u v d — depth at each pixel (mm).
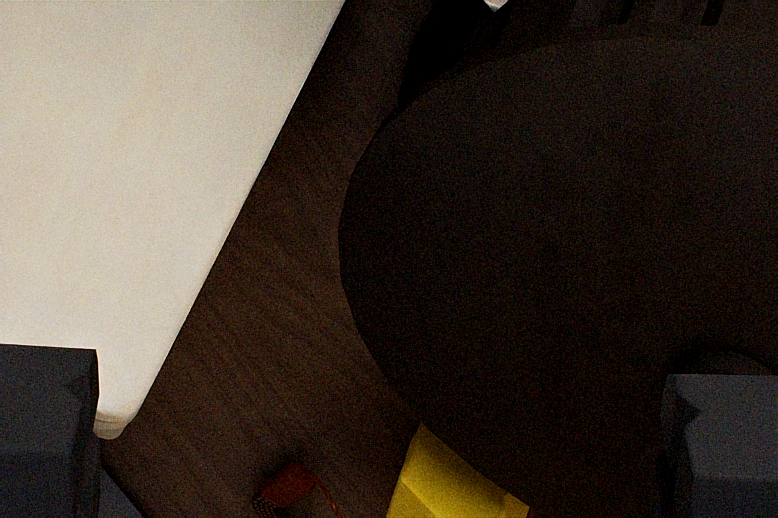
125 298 424
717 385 184
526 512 580
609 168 439
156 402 651
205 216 439
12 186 428
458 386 509
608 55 424
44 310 417
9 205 425
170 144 445
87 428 183
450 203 463
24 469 172
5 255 420
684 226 443
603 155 437
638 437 498
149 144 443
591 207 448
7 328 413
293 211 565
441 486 570
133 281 426
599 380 487
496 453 524
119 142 441
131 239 431
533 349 488
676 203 439
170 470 677
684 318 462
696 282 453
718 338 462
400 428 621
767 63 413
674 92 422
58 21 450
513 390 502
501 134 445
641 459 504
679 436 183
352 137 537
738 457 175
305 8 474
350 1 502
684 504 176
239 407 639
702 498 174
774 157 422
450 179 459
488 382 503
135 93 448
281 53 465
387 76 517
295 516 673
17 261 420
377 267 491
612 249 455
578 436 506
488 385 504
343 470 646
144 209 435
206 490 678
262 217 571
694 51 417
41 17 449
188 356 628
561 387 494
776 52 411
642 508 520
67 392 178
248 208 570
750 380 184
